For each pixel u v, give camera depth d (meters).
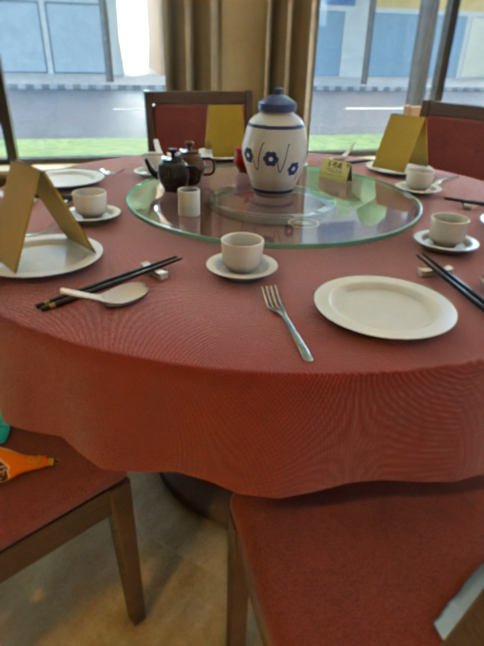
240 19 2.205
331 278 0.843
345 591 0.671
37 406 0.728
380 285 0.792
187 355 0.627
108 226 1.050
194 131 2.052
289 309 0.742
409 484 0.837
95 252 0.866
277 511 0.783
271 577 0.686
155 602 1.124
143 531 1.286
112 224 1.062
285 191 1.155
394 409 0.631
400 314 0.720
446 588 0.678
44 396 0.716
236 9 2.184
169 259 0.858
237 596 0.908
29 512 0.776
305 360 0.620
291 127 1.077
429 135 1.902
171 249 0.943
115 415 0.657
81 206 1.037
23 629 1.067
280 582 0.680
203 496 1.345
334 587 0.675
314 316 0.725
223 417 0.626
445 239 0.943
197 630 1.073
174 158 1.166
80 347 0.645
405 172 1.528
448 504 0.802
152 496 1.385
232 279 0.816
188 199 1.012
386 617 0.642
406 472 0.675
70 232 0.889
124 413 0.653
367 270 0.877
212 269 0.822
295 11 2.210
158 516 1.327
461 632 0.241
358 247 0.975
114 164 1.568
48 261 0.860
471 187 1.414
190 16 2.108
